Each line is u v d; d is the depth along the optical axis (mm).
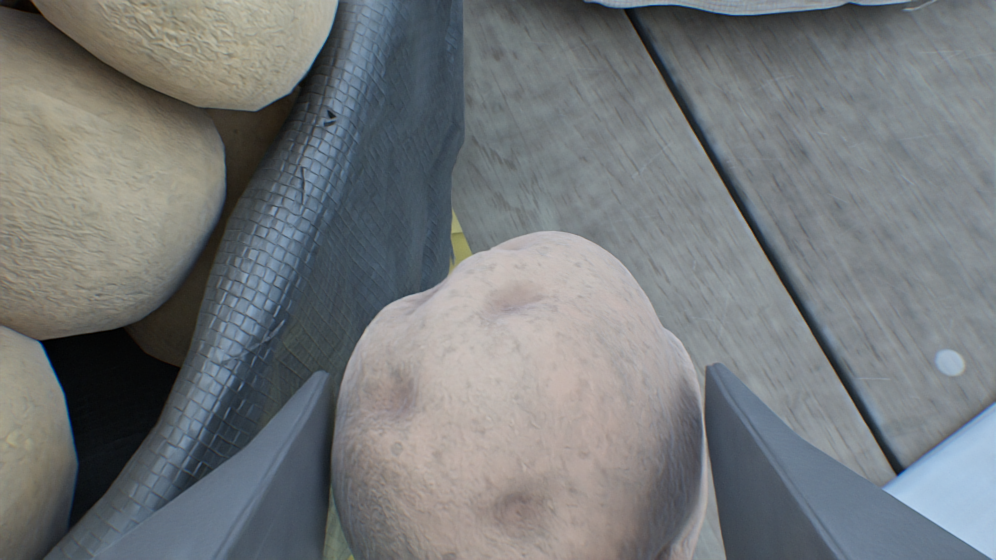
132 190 175
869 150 440
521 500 137
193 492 120
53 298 179
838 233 423
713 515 374
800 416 389
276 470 126
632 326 149
